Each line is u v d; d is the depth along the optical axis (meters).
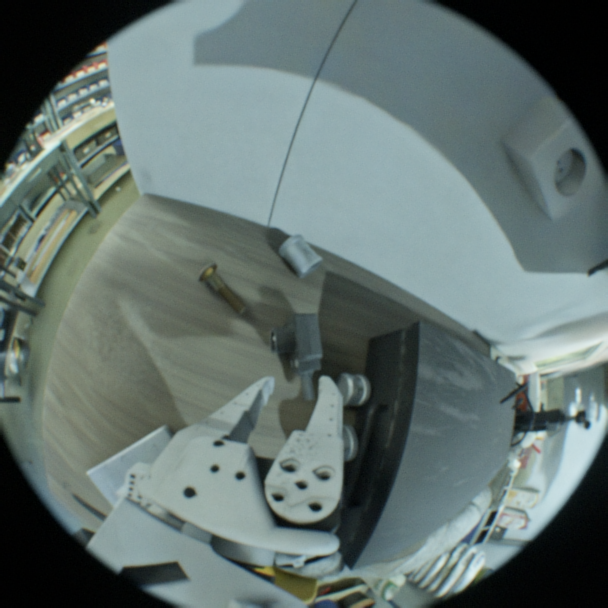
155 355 0.124
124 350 0.112
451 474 0.091
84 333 0.095
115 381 0.098
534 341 0.245
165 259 0.153
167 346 0.130
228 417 0.070
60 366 0.067
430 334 0.133
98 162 0.679
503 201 0.082
